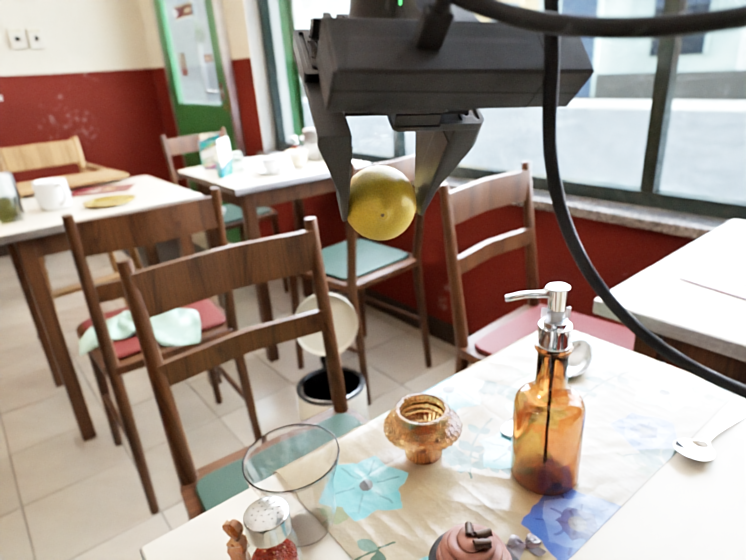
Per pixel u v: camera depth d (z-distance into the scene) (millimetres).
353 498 486
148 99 4116
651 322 790
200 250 3637
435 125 322
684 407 582
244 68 2943
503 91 242
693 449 520
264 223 3324
